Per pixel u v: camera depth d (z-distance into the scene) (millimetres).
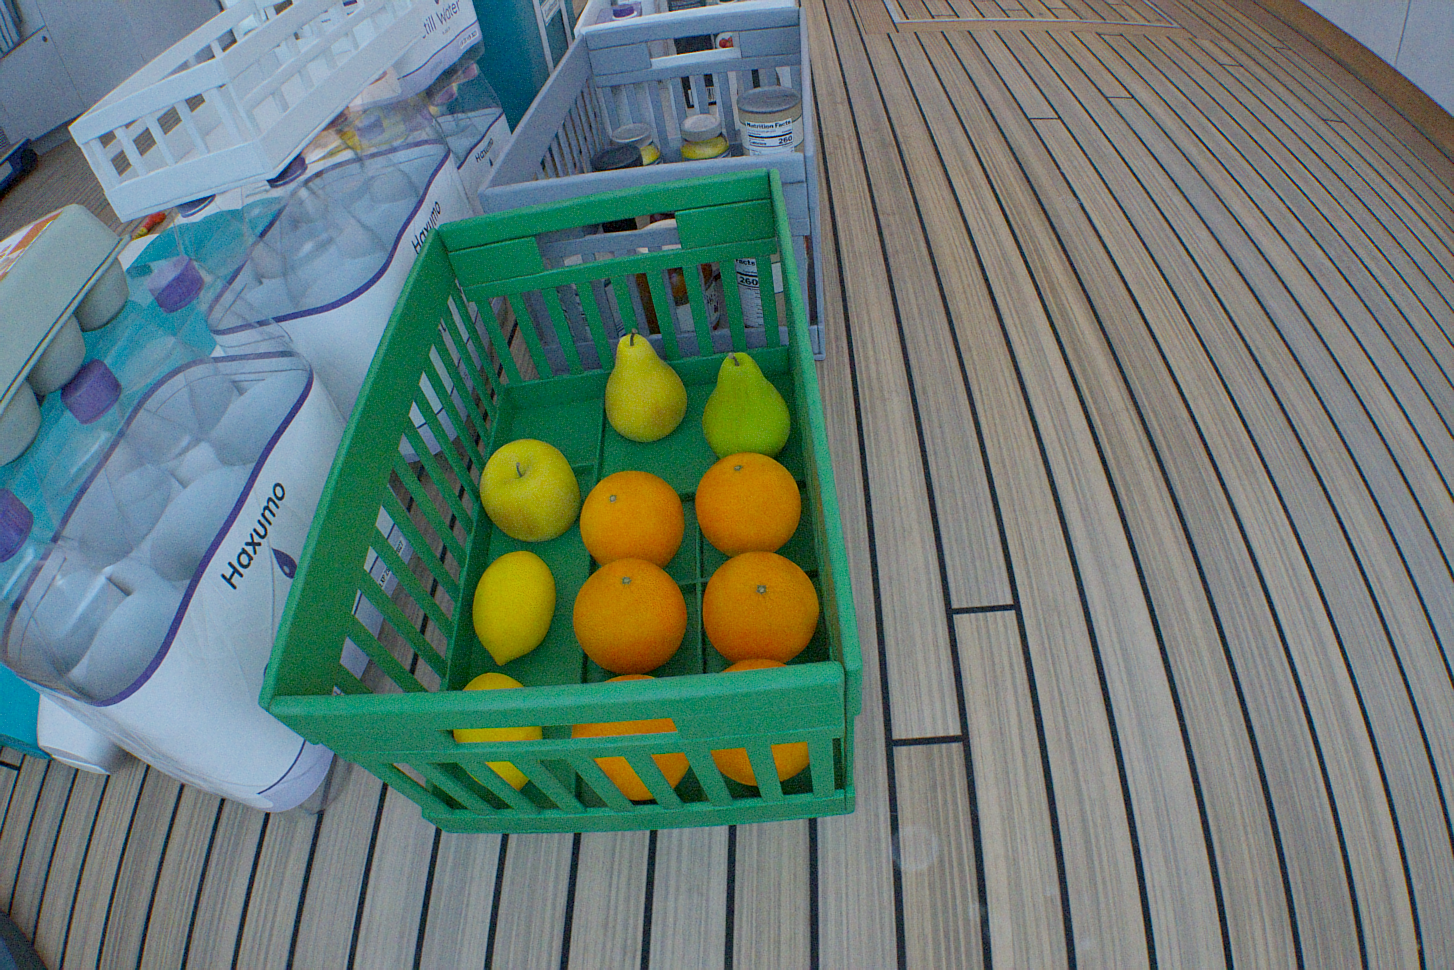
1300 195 813
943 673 500
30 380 298
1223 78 1054
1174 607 501
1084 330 691
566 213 551
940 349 697
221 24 517
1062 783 439
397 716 303
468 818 436
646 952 409
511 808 468
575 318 684
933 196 867
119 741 400
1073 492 577
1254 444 579
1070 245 779
